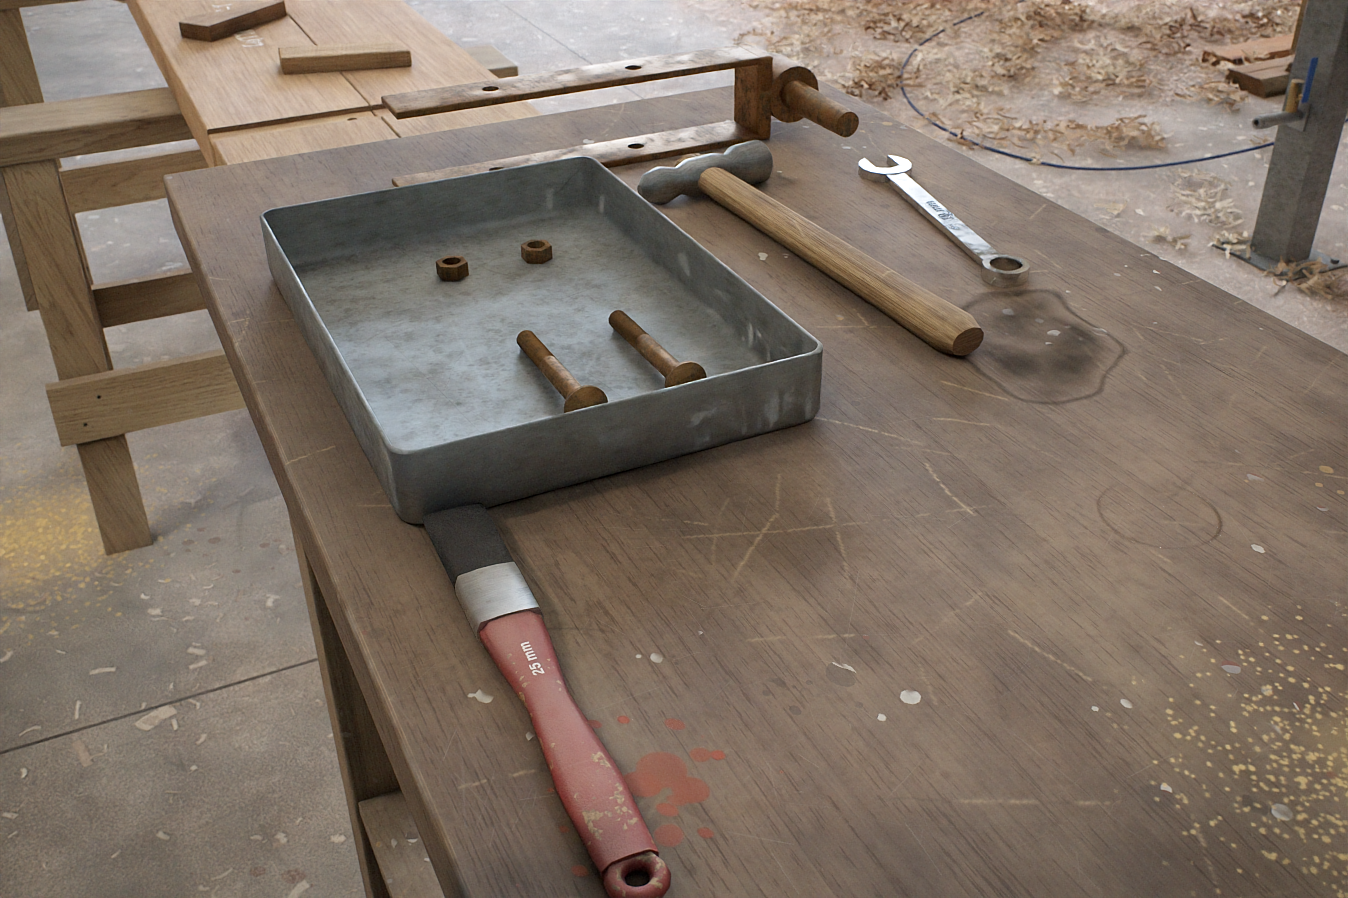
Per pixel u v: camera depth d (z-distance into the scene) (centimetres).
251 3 221.5
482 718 54.3
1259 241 296.9
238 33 205.8
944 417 74.1
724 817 49.8
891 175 103.6
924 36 447.9
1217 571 62.1
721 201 97.9
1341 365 78.6
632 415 67.7
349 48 189.5
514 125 116.6
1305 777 51.2
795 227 91.2
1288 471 69.1
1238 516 65.8
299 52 188.0
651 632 58.8
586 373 77.9
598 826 48.0
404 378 77.6
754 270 90.7
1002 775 51.4
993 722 53.8
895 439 72.2
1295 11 466.4
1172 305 85.5
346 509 67.1
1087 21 458.1
